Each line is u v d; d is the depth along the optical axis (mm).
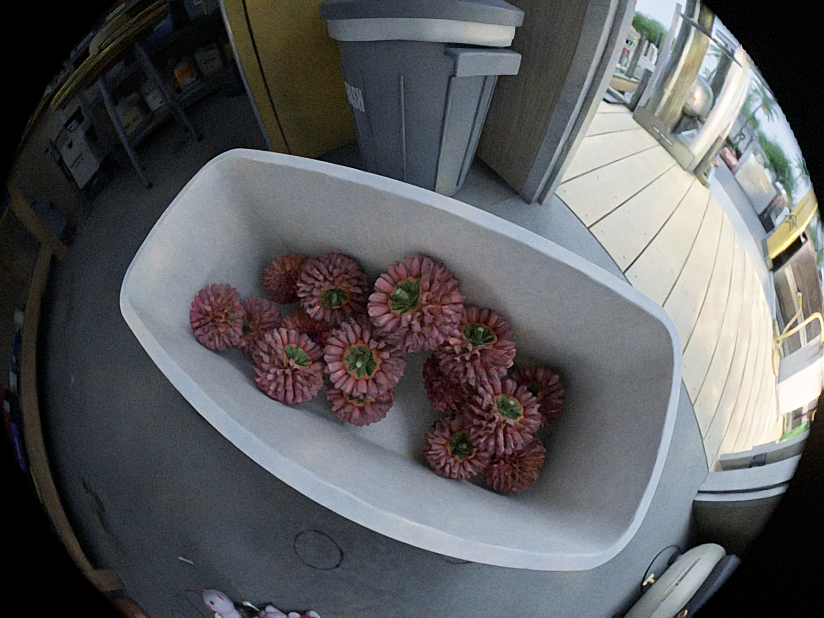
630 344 213
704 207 644
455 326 254
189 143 718
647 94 714
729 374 369
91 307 450
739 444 262
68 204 612
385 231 260
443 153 400
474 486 297
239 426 140
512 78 364
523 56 306
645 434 151
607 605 173
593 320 222
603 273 181
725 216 662
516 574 271
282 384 264
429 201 202
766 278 536
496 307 293
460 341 274
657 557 204
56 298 465
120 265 504
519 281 232
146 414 359
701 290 476
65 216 570
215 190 263
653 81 613
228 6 147
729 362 384
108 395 358
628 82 1367
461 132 367
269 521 311
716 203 690
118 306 452
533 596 240
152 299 222
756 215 887
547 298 232
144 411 361
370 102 320
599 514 146
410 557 298
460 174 476
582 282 189
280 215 327
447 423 321
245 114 751
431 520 133
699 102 841
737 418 305
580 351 286
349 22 185
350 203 242
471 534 125
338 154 606
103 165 640
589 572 244
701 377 381
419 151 390
